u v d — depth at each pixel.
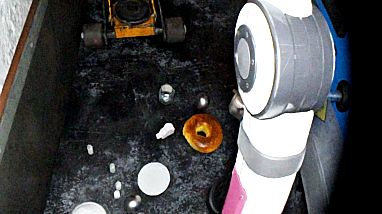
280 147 0.126
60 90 0.740
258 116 0.140
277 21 0.113
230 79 0.692
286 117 0.120
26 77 0.540
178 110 0.702
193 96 0.708
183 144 0.649
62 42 0.743
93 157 0.710
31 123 0.570
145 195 0.614
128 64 0.829
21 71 0.515
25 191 0.555
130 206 0.577
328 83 0.098
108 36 0.859
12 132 0.493
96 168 0.691
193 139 0.624
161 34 0.816
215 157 0.599
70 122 0.784
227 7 0.826
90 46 0.870
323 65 0.098
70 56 0.818
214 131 0.607
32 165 0.584
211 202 0.512
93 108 0.786
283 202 0.135
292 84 0.111
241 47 0.149
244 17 0.143
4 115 0.463
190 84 0.730
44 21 0.617
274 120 0.127
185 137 0.652
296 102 0.114
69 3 0.798
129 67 0.823
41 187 0.641
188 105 0.699
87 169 0.697
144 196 0.614
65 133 0.770
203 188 0.571
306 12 0.106
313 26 0.102
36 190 0.612
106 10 0.974
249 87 0.139
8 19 0.349
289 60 0.108
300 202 0.426
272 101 0.120
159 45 0.832
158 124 0.701
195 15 0.850
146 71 0.798
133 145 0.693
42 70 0.615
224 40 0.764
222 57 0.737
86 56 0.891
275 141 0.128
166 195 0.596
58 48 0.713
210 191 0.526
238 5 0.815
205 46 0.777
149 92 0.759
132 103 0.758
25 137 0.545
